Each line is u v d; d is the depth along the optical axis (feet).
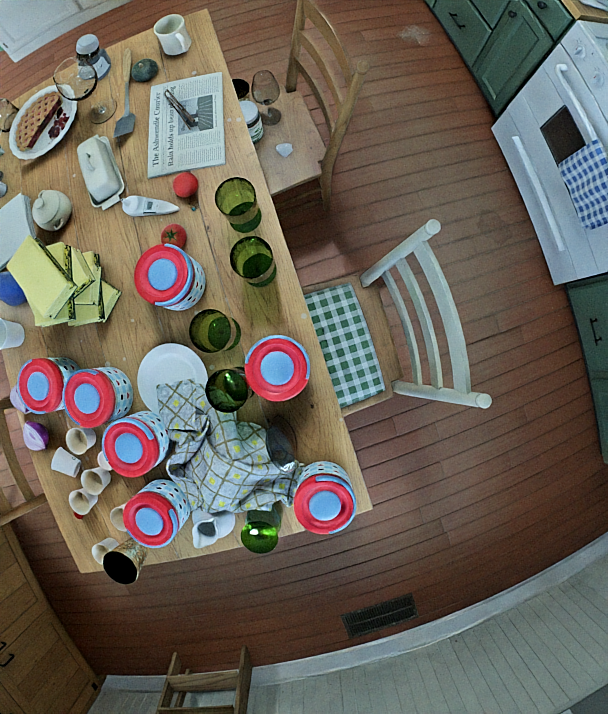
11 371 3.021
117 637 5.398
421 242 2.615
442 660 4.480
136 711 4.393
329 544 5.451
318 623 5.416
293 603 5.426
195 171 3.058
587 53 2.849
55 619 5.052
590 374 5.147
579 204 3.918
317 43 5.637
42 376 2.606
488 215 5.562
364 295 4.052
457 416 5.493
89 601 5.416
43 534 5.446
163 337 3.028
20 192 3.061
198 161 3.039
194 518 2.842
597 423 5.436
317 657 5.355
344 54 2.645
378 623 5.437
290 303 3.032
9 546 4.936
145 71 2.933
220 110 3.051
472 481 5.469
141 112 3.074
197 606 5.422
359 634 5.403
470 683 3.795
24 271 2.221
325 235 5.555
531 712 2.812
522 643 4.114
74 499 2.867
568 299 5.518
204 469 2.768
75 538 2.985
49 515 5.457
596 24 2.676
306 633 5.411
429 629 5.269
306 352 2.883
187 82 3.060
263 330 3.027
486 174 5.599
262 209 3.049
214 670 5.385
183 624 5.413
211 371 3.020
